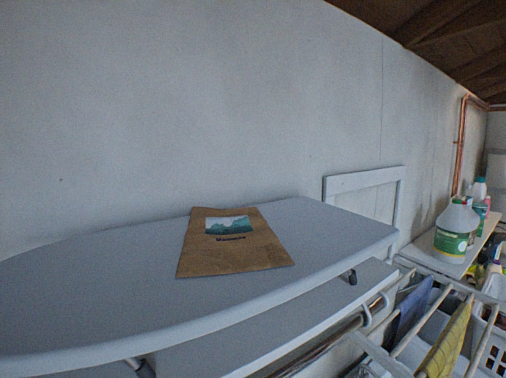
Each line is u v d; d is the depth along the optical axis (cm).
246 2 45.8
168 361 21.5
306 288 23.6
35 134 30.6
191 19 40.7
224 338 25.1
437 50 100.1
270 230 36.0
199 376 20.1
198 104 44.2
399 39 82.0
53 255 26.1
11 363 12.0
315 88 59.3
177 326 16.9
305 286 23.4
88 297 19.1
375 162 79.5
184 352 22.8
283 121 55.3
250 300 20.4
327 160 65.3
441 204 132.4
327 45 59.7
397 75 81.5
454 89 122.1
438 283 151.6
